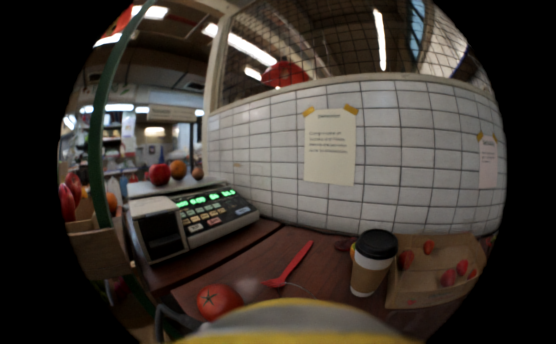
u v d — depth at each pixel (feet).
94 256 0.205
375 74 1.146
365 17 4.335
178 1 1.210
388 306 0.407
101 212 0.363
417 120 0.917
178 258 0.843
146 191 1.047
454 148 0.726
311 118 1.445
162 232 0.756
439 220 0.831
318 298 0.602
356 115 1.217
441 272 0.426
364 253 0.529
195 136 12.879
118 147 6.533
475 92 0.411
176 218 0.860
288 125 1.595
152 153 12.229
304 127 1.501
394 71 9.625
